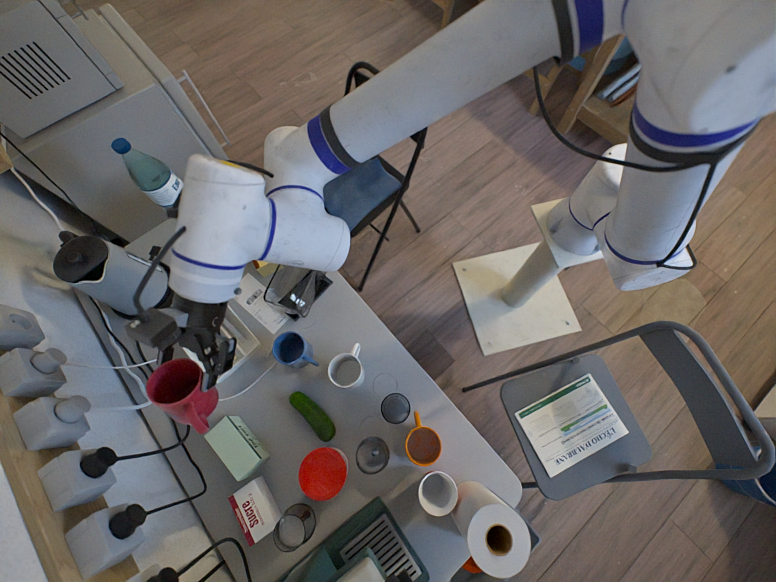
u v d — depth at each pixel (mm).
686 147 408
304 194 556
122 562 548
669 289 1710
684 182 471
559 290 1704
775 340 1615
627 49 2155
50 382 617
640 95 402
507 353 1612
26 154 1006
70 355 802
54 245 1085
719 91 303
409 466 808
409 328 1661
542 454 1045
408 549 708
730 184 1920
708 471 859
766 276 1727
